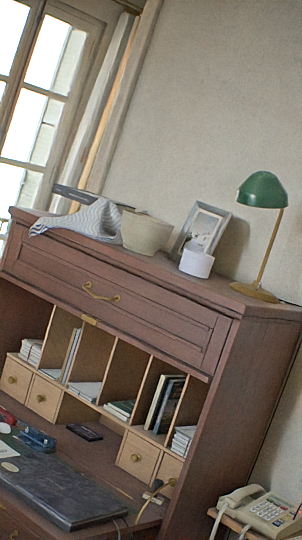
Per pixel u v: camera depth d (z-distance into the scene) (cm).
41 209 534.5
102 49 513.0
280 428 238.9
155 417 243.8
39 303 277.9
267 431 234.1
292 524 220.5
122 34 500.9
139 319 223.1
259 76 244.0
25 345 273.3
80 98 520.4
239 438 228.6
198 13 258.5
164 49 267.1
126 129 276.9
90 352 260.8
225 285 225.1
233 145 249.9
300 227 235.4
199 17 258.2
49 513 194.5
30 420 257.9
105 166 279.4
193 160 259.3
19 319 273.5
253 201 207.3
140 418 244.4
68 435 256.1
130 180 275.4
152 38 270.4
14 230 255.4
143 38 268.8
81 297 236.9
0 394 272.4
